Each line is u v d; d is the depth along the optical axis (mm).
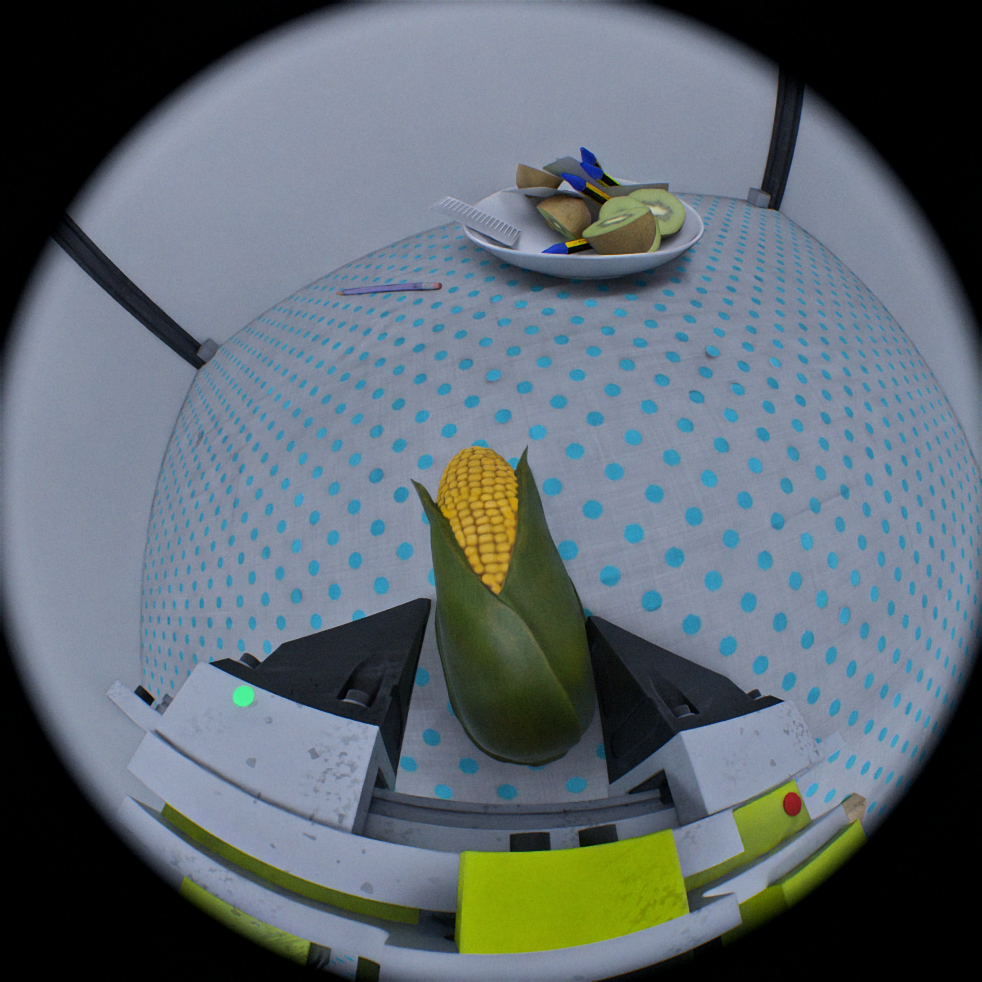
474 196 300
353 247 333
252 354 326
